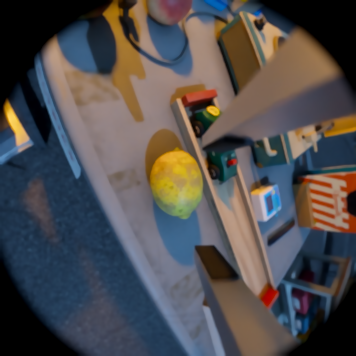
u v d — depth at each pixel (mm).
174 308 274
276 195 418
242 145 72
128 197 242
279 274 474
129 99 248
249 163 405
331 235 3274
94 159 218
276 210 416
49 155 762
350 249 4992
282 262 484
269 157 376
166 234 273
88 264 837
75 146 210
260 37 304
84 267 825
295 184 525
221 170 298
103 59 226
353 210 425
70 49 200
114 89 235
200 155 291
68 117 202
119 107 239
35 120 726
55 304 729
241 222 366
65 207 794
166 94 284
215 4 362
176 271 280
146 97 263
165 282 268
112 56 234
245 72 342
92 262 848
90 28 214
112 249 910
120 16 239
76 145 209
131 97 249
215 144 76
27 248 688
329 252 3196
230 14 410
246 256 373
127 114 245
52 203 762
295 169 555
